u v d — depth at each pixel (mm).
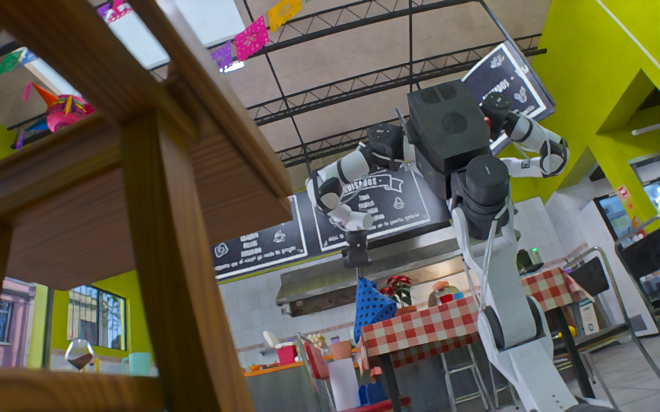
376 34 4467
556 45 4647
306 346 1591
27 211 257
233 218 433
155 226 209
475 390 3428
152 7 198
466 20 4506
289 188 415
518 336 1033
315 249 4956
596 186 6343
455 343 2008
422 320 1323
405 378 3595
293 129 5731
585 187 5763
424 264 5416
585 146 4690
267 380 3790
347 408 1628
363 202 5135
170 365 183
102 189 259
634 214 4005
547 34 4764
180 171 240
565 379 3301
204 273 219
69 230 372
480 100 3772
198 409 174
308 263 6642
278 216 453
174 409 176
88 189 254
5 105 3911
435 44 4791
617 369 2903
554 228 6170
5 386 102
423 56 4948
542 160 1271
